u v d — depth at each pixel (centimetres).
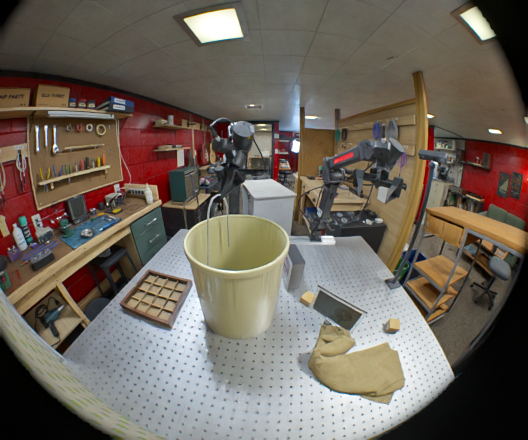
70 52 40.2
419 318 22.5
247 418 10.0
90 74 74.4
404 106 85.8
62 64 45.1
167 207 208.3
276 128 432.4
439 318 41.1
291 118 376.0
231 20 56.8
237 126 44.9
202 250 46.5
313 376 19.8
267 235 48.3
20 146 35.7
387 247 107.3
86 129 90.5
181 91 166.0
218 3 44.1
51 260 38.7
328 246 78.8
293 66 108.8
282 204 211.5
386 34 42.8
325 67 101.9
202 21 55.5
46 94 42.3
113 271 115.8
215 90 173.7
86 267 88.1
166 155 225.0
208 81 143.9
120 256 92.4
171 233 217.7
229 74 129.6
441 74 45.2
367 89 126.1
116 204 117.9
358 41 58.6
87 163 93.2
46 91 41.5
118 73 90.1
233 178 44.6
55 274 38.1
